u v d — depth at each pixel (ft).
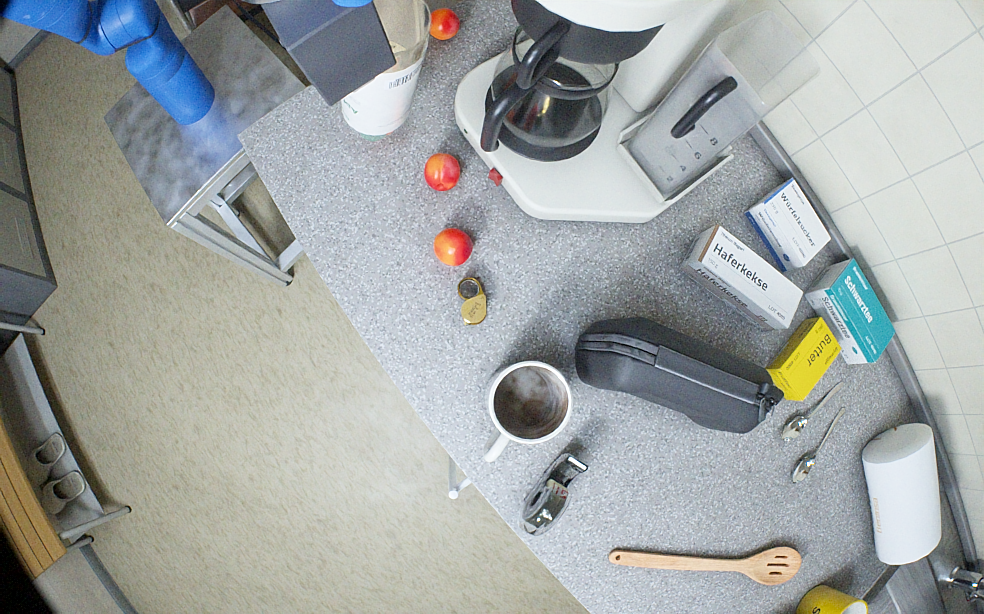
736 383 1.531
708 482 1.920
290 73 2.586
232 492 4.220
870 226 1.917
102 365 4.196
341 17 0.726
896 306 1.999
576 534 1.819
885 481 1.762
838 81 1.634
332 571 4.222
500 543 4.506
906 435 1.849
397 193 1.961
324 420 4.502
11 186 3.775
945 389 1.886
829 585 1.898
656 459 1.911
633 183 1.948
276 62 2.587
